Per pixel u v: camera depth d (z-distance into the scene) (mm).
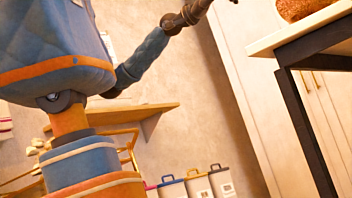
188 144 4284
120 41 4151
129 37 4244
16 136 3186
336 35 1430
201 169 4287
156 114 3896
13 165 3102
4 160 3073
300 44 1475
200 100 4609
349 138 4131
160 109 3819
